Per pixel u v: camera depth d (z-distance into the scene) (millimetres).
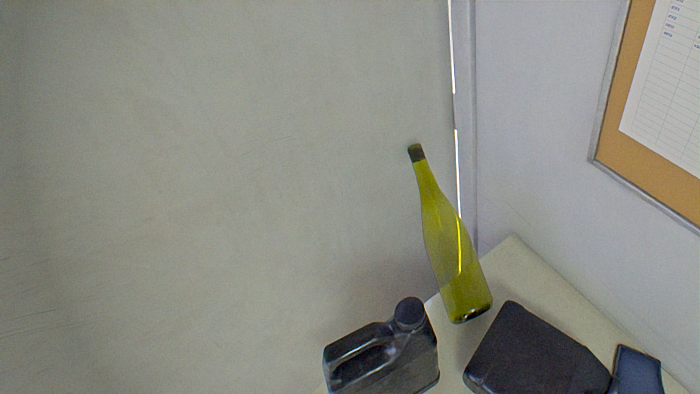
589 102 525
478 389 555
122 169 447
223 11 444
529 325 610
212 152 503
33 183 417
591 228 627
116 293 509
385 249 838
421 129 753
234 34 462
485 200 858
